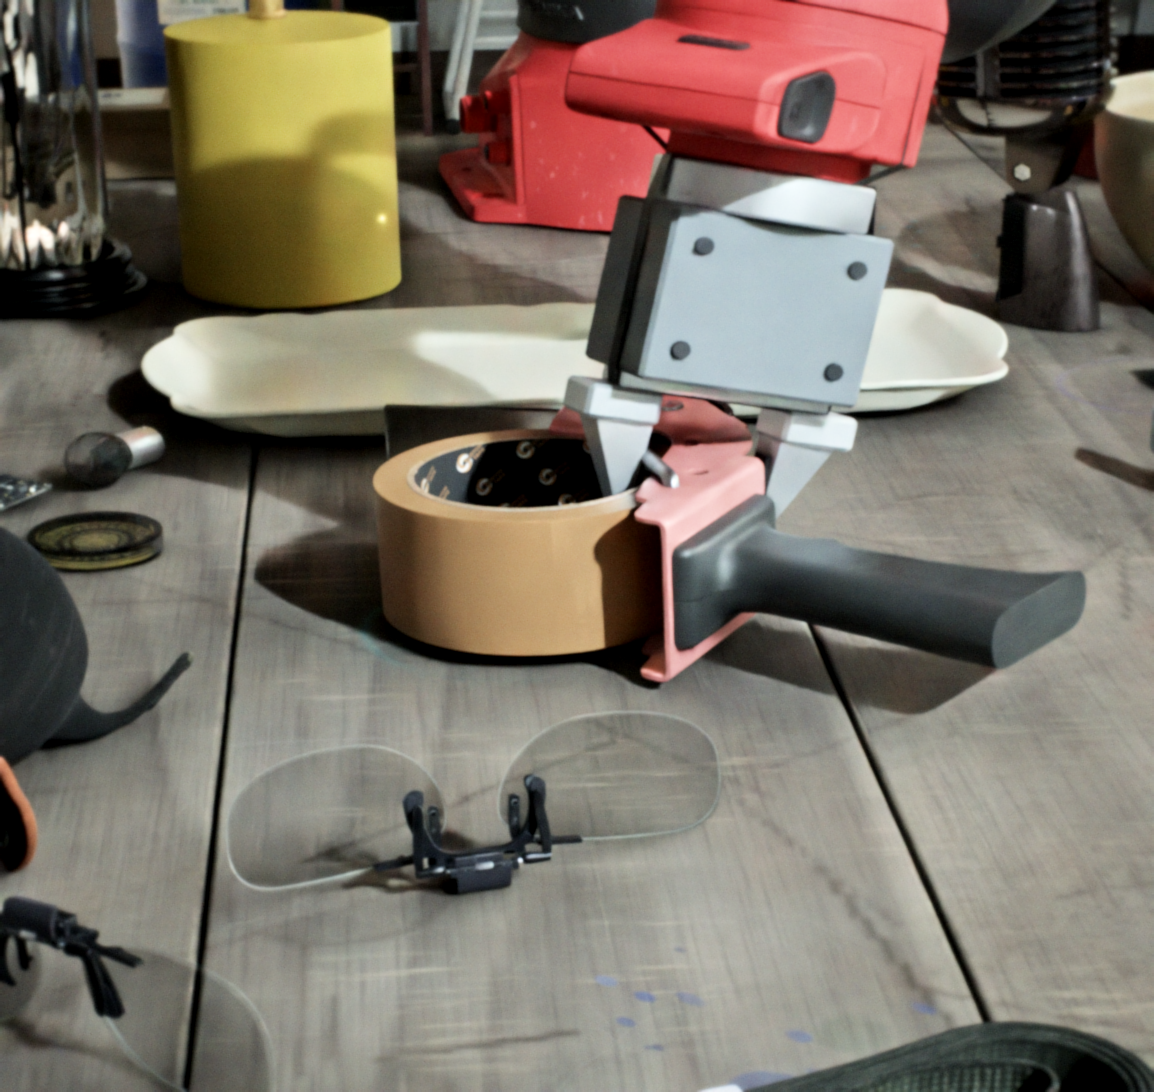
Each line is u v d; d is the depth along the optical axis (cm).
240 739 79.2
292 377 113.0
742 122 75.7
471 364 114.5
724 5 80.2
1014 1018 63.3
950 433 106.9
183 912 68.8
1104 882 69.9
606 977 65.4
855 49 79.6
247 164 123.0
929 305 118.4
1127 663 84.0
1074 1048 54.3
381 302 127.5
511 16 553.3
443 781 76.3
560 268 133.5
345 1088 60.7
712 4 80.4
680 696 81.9
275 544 95.4
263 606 89.6
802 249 82.7
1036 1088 53.7
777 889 69.7
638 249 83.4
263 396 110.3
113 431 108.3
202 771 77.1
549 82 139.6
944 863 71.0
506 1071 61.3
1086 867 70.7
